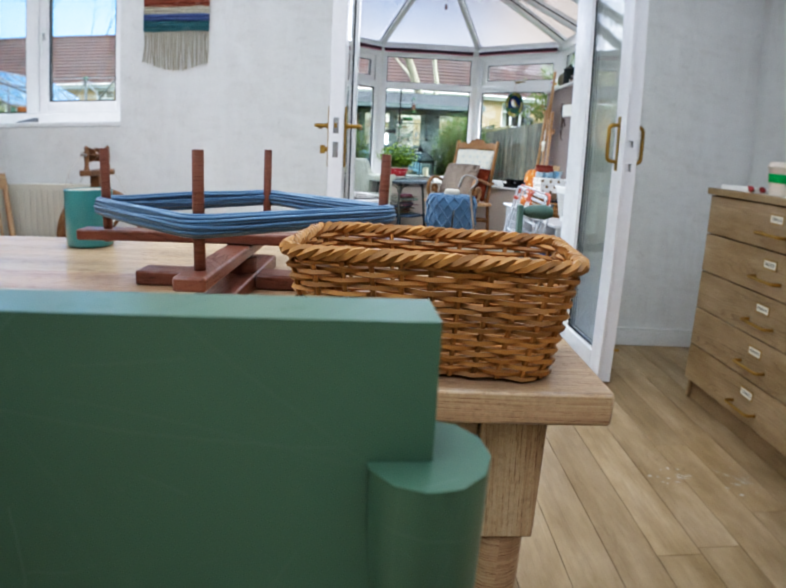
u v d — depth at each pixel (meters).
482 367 0.481
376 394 0.118
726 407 2.138
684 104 2.907
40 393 0.112
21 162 2.948
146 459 0.117
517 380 0.477
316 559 0.126
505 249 0.594
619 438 2.088
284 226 0.625
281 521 0.123
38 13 2.938
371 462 0.121
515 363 0.501
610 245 2.484
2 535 0.119
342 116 2.346
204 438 0.117
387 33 6.834
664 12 2.799
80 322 0.110
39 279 0.750
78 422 0.114
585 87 2.820
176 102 2.893
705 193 3.013
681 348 3.168
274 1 2.785
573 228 2.981
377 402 0.118
